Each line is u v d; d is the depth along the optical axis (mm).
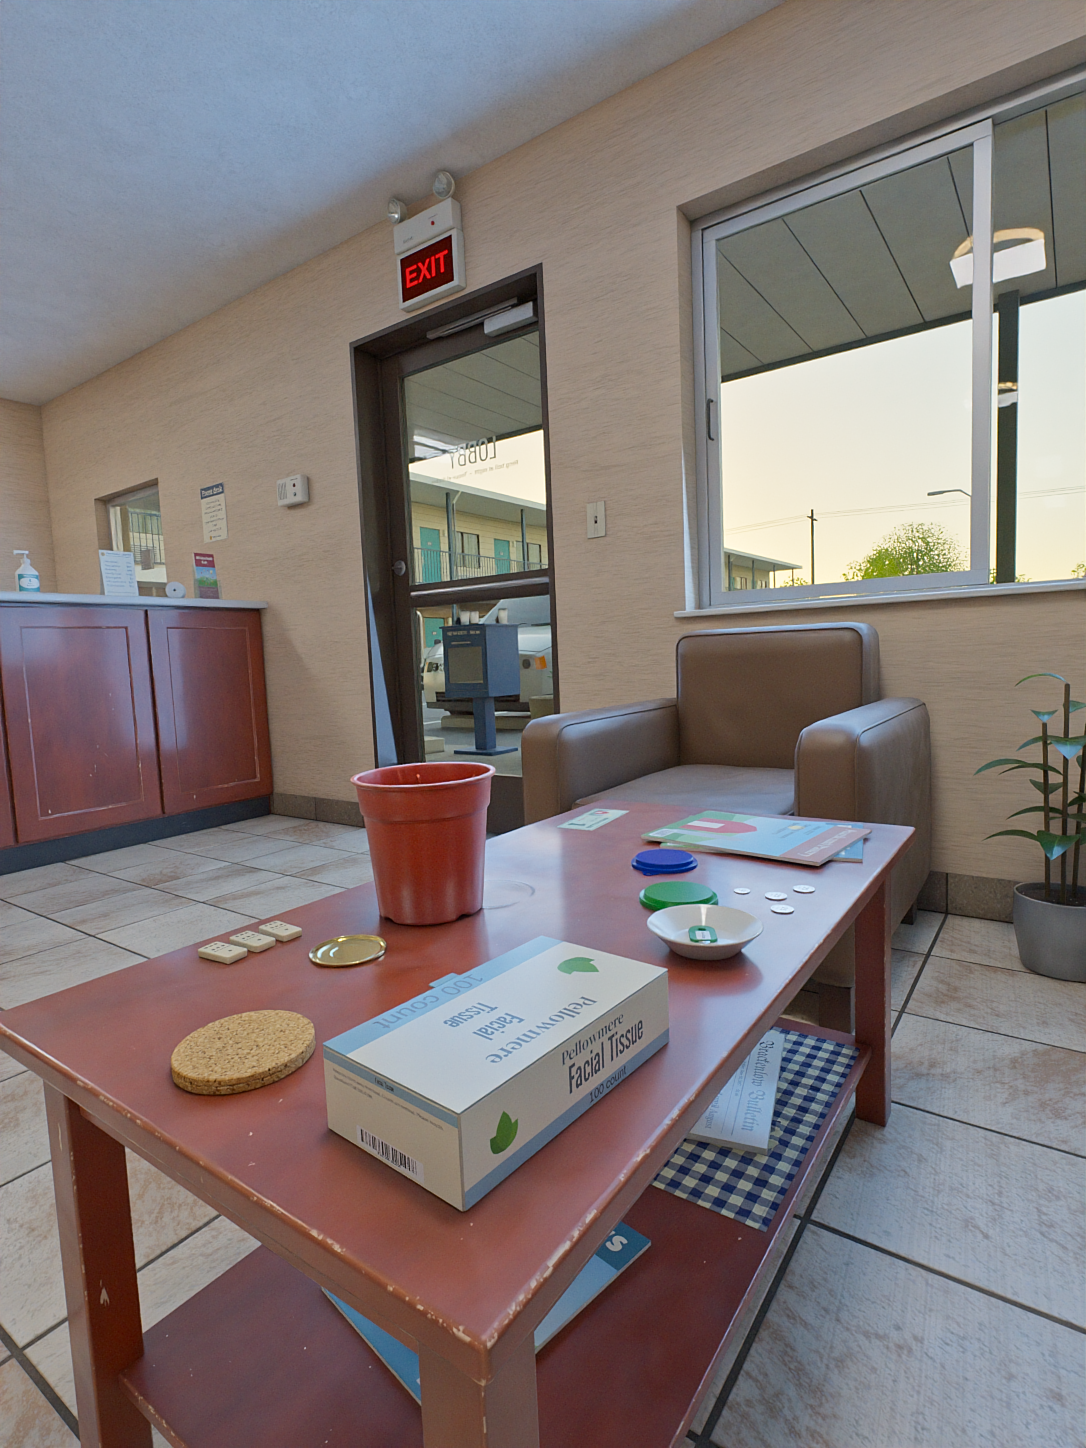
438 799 793
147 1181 1108
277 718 3728
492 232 2703
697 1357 662
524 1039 459
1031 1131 1136
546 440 2648
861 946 1152
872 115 1969
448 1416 379
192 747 3443
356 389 3184
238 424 3686
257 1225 412
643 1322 699
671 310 2339
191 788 3443
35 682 2920
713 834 1125
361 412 3208
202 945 789
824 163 2125
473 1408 367
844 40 1990
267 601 3685
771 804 1549
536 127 2516
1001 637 1911
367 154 2614
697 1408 628
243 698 3650
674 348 2345
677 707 2217
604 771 1875
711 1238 795
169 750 3348
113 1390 667
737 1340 814
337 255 3174
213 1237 993
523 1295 341
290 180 2736
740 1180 878
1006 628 1903
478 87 2329
